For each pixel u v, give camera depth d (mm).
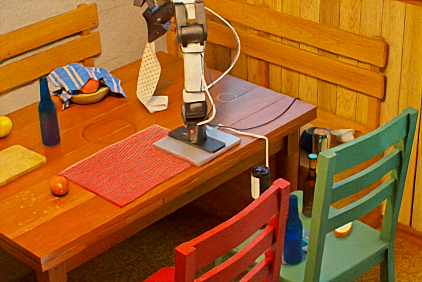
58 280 2551
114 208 2613
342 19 3515
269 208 2299
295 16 3682
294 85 3832
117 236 2704
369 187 3624
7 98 3732
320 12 3581
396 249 3652
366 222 3699
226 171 2999
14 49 3616
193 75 2798
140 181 2738
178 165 2815
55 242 2471
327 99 3729
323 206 2531
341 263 2829
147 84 3176
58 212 2604
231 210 3801
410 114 2656
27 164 2827
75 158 2883
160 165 2821
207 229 3824
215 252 2163
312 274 2668
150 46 3106
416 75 3368
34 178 2780
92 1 3902
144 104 3182
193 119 2889
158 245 3733
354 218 2681
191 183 2780
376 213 3739
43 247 2451
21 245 2464
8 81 3645
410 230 3668
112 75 3448
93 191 2694
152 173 2779
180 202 2873
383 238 2928
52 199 2668
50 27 3714
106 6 3969
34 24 3654
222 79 3382
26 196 2688
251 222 2236
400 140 2722
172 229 3833
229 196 3776
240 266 2285
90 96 3178
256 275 2399
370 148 2556
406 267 3543
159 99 3235
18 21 3650
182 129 2977
